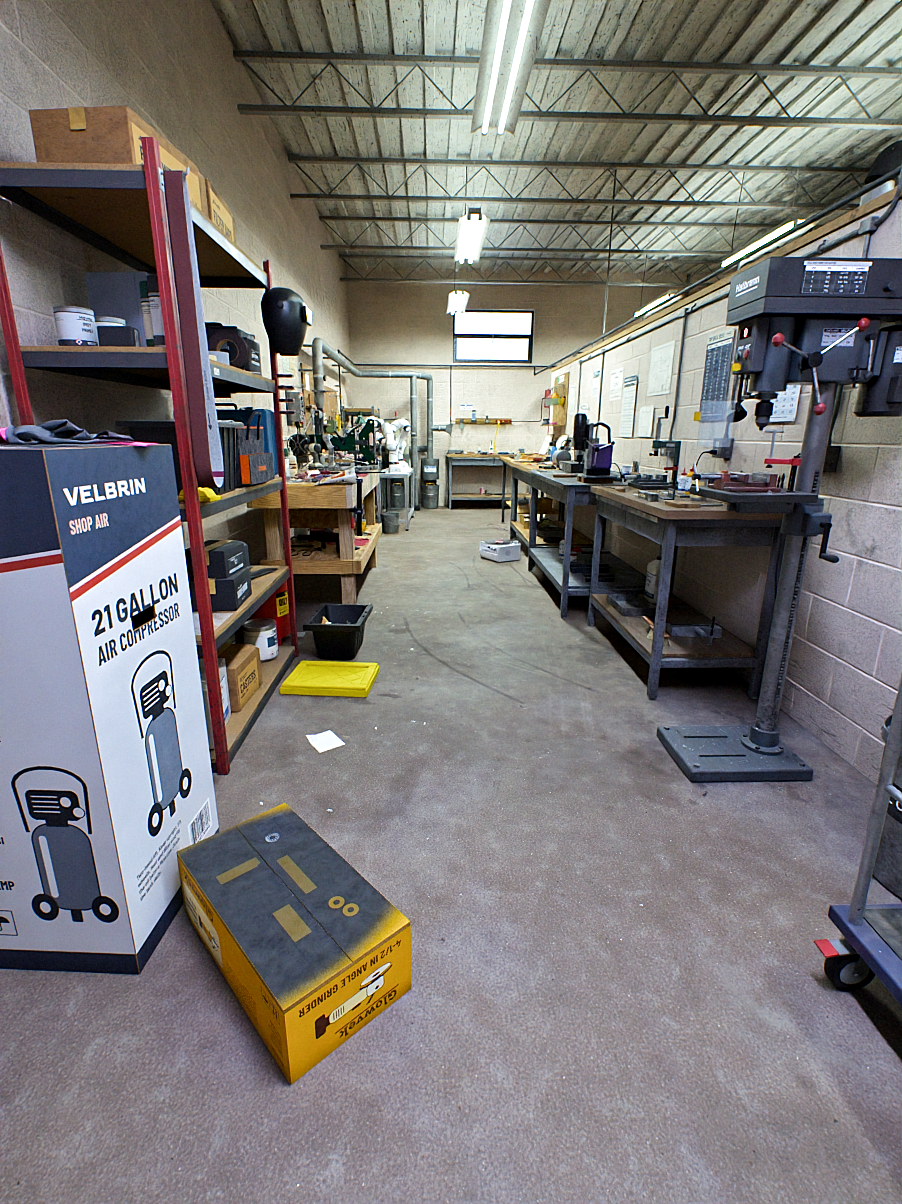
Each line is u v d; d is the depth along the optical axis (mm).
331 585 4769
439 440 9725
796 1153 1018
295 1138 1035
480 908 1538
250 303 4180
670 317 3879
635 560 4560
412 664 3154
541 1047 1191
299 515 3839
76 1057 1167
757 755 2185
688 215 6667
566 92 3962
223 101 3653
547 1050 1185
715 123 4043
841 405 2266
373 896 1328
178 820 1513
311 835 1528
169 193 1610
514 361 9501
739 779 2097
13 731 1177
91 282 2062
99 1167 993
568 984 1327
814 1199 957
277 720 2534
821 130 4782
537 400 9595
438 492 9586
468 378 9467
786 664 2127
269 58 3844
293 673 2907
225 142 3679
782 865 1698
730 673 3060
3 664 1135
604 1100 1097
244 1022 1238
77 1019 1242
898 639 1992
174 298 1705
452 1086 1119
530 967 1369
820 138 4989
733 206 5513
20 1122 1057
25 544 1065
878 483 2080
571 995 1301
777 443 2687
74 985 1318
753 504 1948
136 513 1301
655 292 9195
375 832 1828
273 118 4721
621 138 4931
